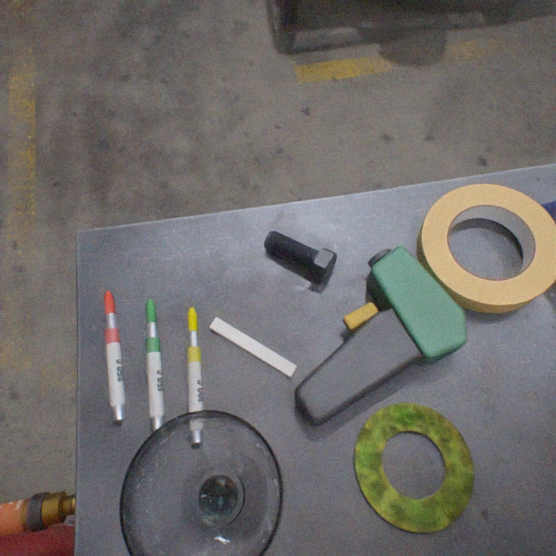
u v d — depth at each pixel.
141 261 0.533
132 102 1.716
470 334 0.506
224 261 0.534
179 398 0.480
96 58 1.784
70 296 1.454
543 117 1.698
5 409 1.337
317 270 0.503
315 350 0.498
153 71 1.766
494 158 1.639
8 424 1.323
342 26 1.850
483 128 1.683
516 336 0.505
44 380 1.364
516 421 0.475
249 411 0.476
